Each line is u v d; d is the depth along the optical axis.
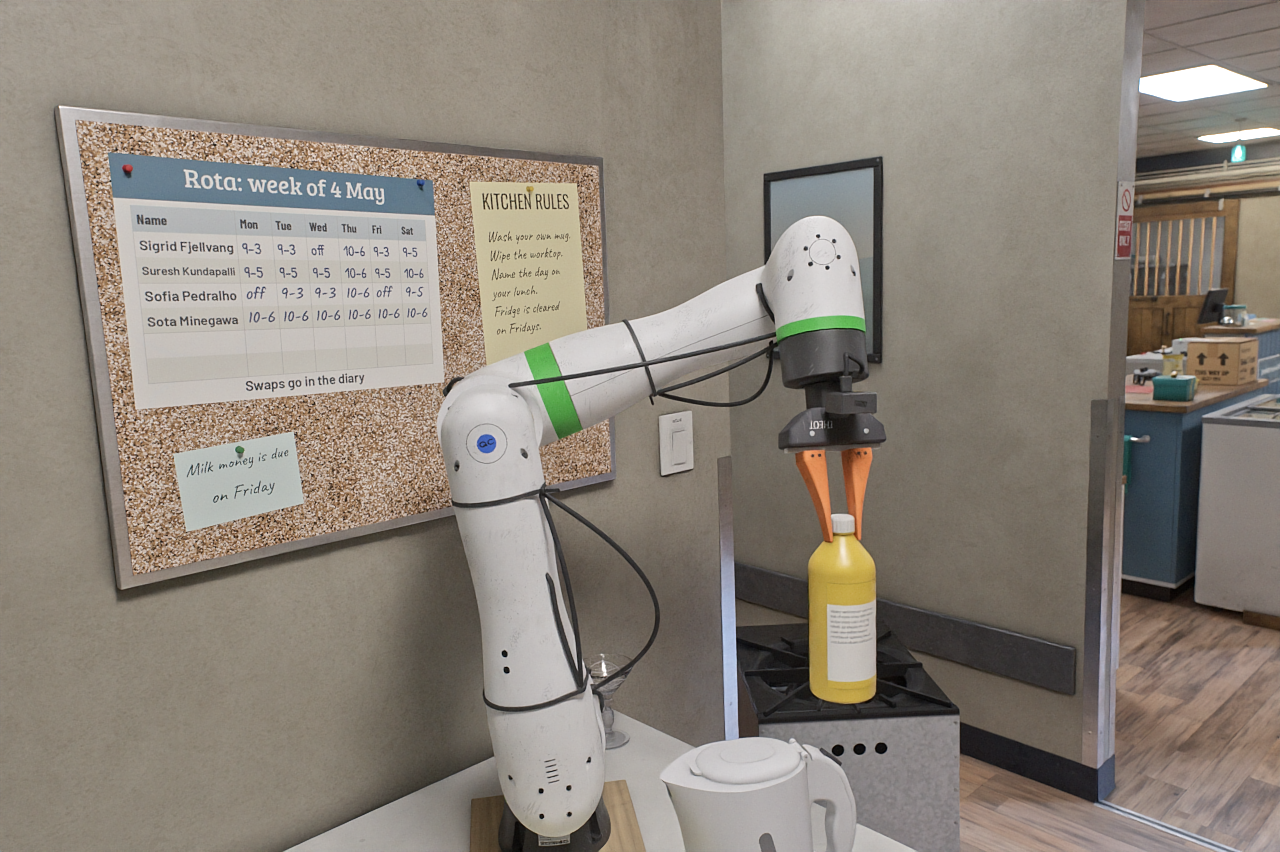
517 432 1.002
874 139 2.928
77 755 1.139
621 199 1.655
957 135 2.731
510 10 1.467
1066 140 2.516
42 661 1.105
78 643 1.128
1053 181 2.553
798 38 3.085
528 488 1.012
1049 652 2.710
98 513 1.130
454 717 1.502
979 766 2.894
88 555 1.127
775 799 1.007
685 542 1.842
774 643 2.531
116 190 1.096
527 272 1.501
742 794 0.997
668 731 1.853
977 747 2.934
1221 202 10.038
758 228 3.302
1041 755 2.786
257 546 1.241
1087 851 2.468
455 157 1.396
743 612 3.592
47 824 1.124
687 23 1.731
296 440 1.264
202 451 1.183
